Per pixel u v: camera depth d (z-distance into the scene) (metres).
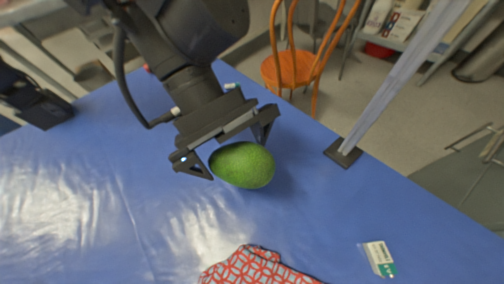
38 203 0.361
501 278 0.216
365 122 0.243
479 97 1.281
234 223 0.291
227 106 0.164
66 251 0.301
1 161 0.443
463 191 0.434
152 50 0.130
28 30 0.888
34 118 0.455
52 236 0.319
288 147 0.358
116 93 0.543
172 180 0.350
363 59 1.685
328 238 0.263
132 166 0.382
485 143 0.549
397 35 1.327
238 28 0.111
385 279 0.230
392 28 1.325
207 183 0.337
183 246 0.282
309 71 0.962
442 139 1.141
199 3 0.089
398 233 0.255
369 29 1.434
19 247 0.316
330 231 0.267
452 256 0.234
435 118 1.232
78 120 0.494
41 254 0.304
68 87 2.102
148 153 0.396
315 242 0.262
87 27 2.379
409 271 0.231
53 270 0.287
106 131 0.454
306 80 0.923
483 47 1.214
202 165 0.195
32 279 0.284
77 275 0.279
